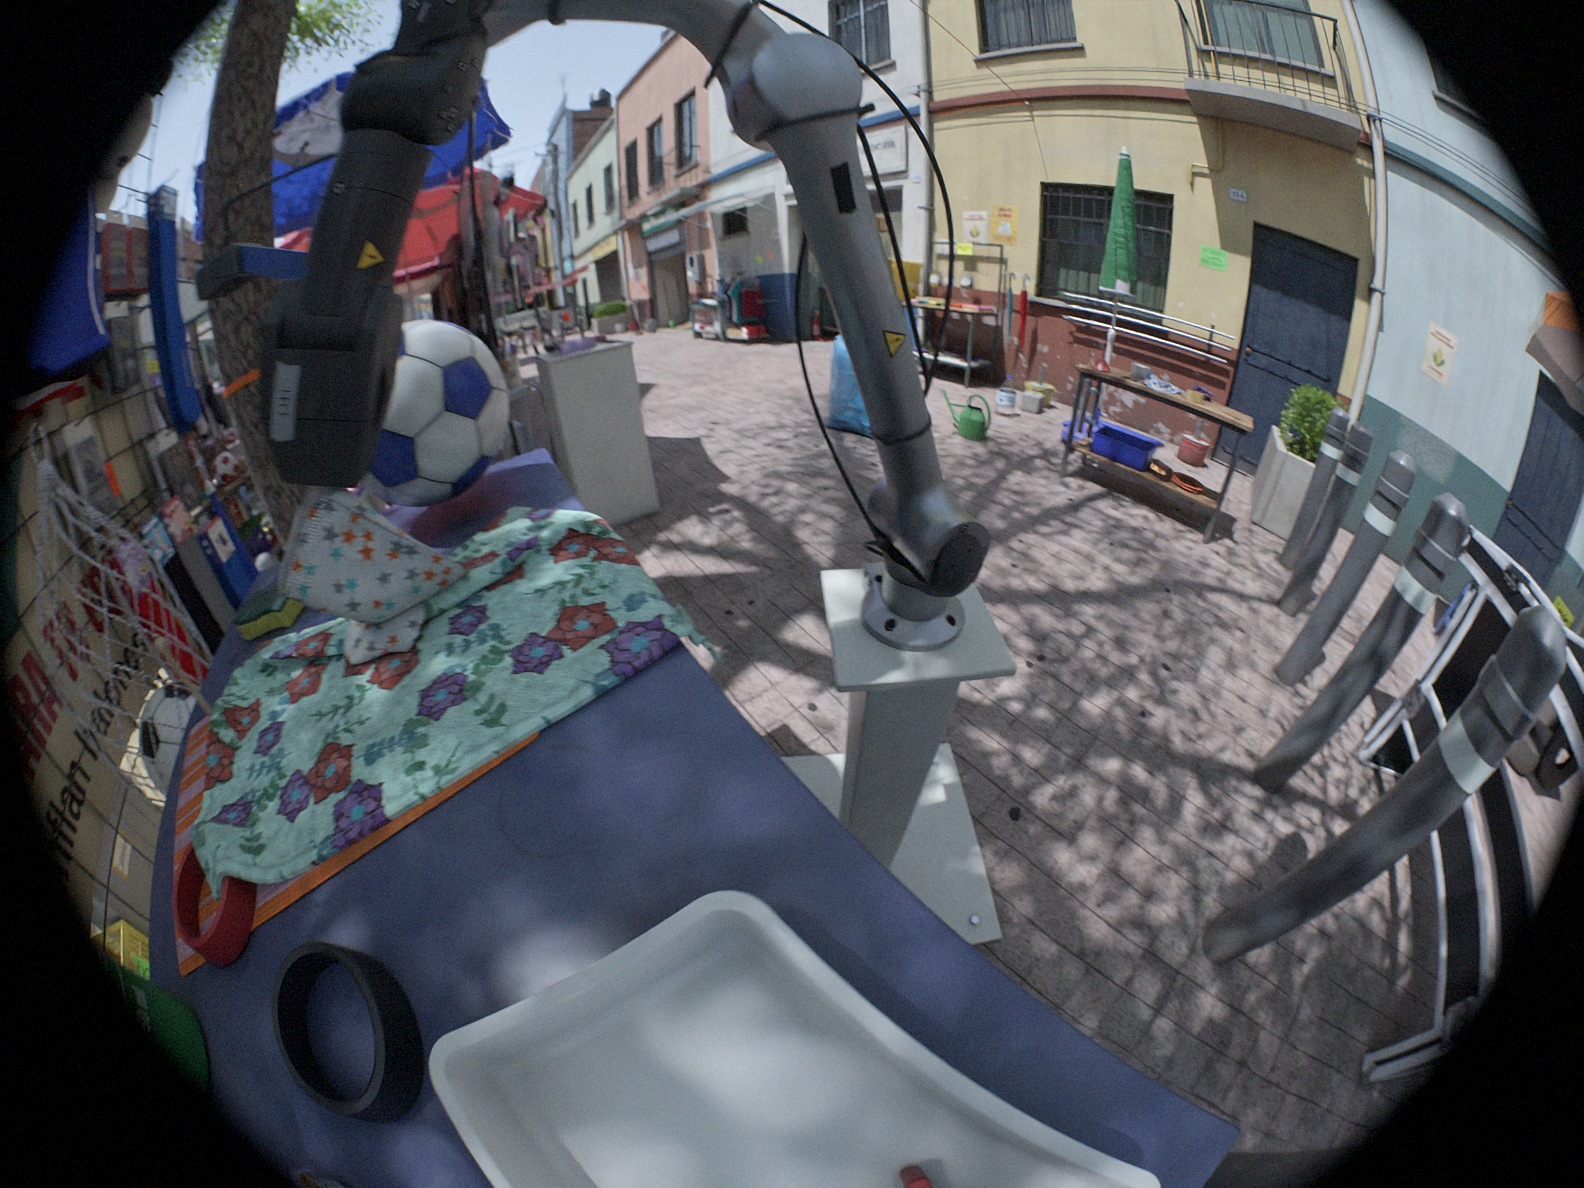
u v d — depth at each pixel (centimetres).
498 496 48.2
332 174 9.0
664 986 11.7
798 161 19.3
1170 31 106.6
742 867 16.5
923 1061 7.7
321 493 18.7
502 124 136.7
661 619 28.7
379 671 23.5
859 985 12.2
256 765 14.3
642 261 987.8
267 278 58.1
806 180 20.2
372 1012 6.0
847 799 65.9
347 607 20.1
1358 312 127.5
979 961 12.5
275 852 10.4
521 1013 8.0
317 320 12.8
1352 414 159.9
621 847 16.9
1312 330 172.2
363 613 21.5
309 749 16.9
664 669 26.1
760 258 646.5
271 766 14.8
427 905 12.5
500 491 49.4
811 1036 10.4
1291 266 163.1
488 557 35.9
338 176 9.2
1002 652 40.6
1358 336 135.8
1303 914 29.5
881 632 42.2
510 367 255.5
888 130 369.4
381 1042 5.2
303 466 16.0
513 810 17.7
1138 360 308.6
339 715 19.7
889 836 68.3
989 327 415.5
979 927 66.3
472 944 11.7
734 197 586.1
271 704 18.8
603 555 35.6
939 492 35.1
